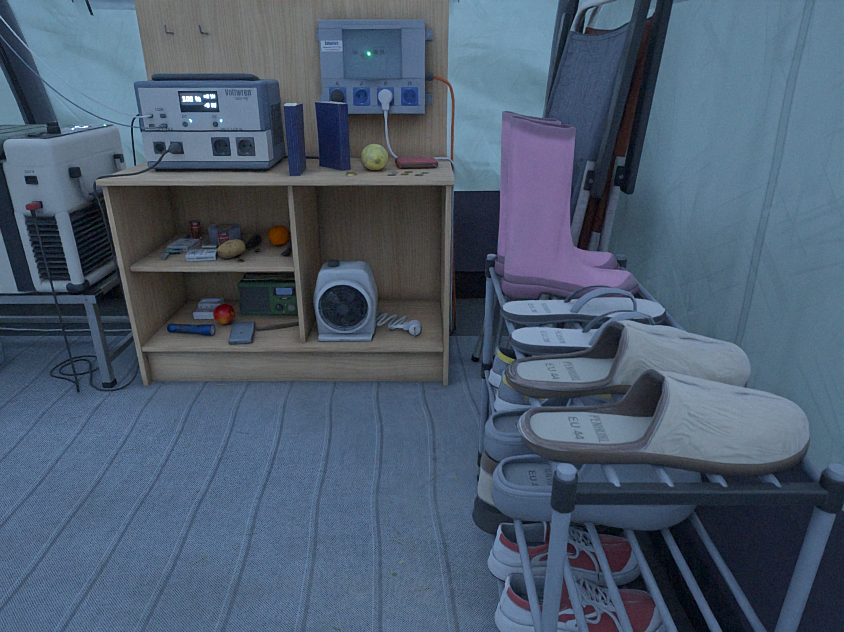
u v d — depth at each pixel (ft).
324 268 5.776
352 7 5.763
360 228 6.614
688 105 3.455
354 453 4.918
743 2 2.852
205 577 3.738
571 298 3.164
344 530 4.111
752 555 2.794
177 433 5.180
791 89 2.479
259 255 5.878
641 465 2.751
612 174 3.968
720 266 3.097
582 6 4.942
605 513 2.747
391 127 6.195
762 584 2.720
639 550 2.637
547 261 3.237
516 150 3.032
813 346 2.341
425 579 3.722
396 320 6.381
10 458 4.862
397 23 5.506
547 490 2.742
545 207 3.114
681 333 2.436
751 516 2.800
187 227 6.616
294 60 5.948
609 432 2.051
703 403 1.917
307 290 5.951
